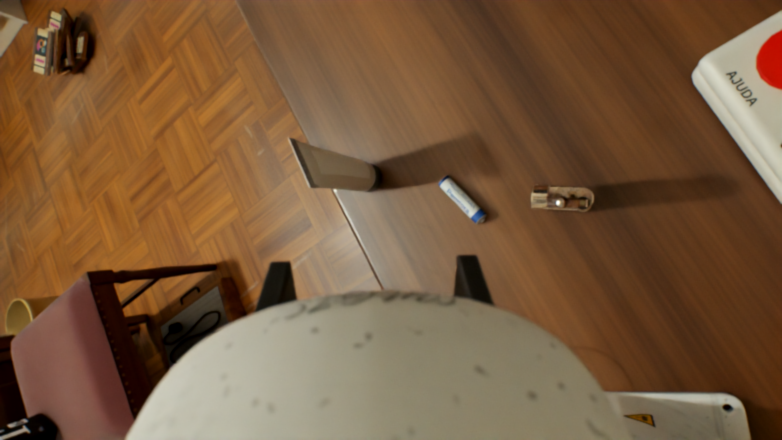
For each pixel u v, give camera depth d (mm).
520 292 305
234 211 1468
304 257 1339
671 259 266
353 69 367
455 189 316
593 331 284
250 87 1445
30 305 1594
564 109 294
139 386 1078
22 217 2062
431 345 52
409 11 345
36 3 2033
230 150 1480
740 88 225
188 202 1567
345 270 1273
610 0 283
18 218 2077
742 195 251
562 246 293
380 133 355
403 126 346
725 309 254
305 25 390
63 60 1774
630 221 276
